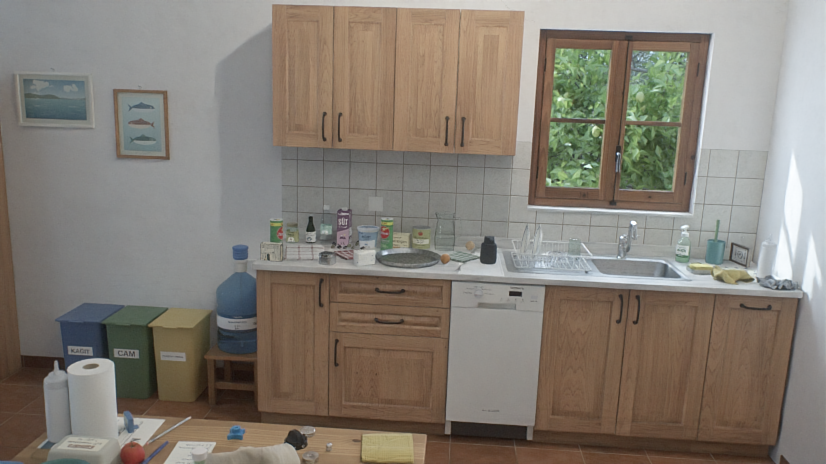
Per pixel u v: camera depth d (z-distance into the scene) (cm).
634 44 366.0
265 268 335.8
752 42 356.0
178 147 389.7
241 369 405.9
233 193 392.8
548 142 379.6
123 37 379.4
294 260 344.5
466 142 344.4
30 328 419.5
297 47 341.2
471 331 335.6
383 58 339.1
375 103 344.4
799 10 339.4
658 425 340.8
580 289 329.8
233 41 375.5
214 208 395.4
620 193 382.4
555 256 356.7
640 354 334.9
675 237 379.3
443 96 340.6
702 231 377.5
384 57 338.9
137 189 396.5
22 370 418.9
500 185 380.6
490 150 344.3
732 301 325.5
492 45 334.1
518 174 378.6
